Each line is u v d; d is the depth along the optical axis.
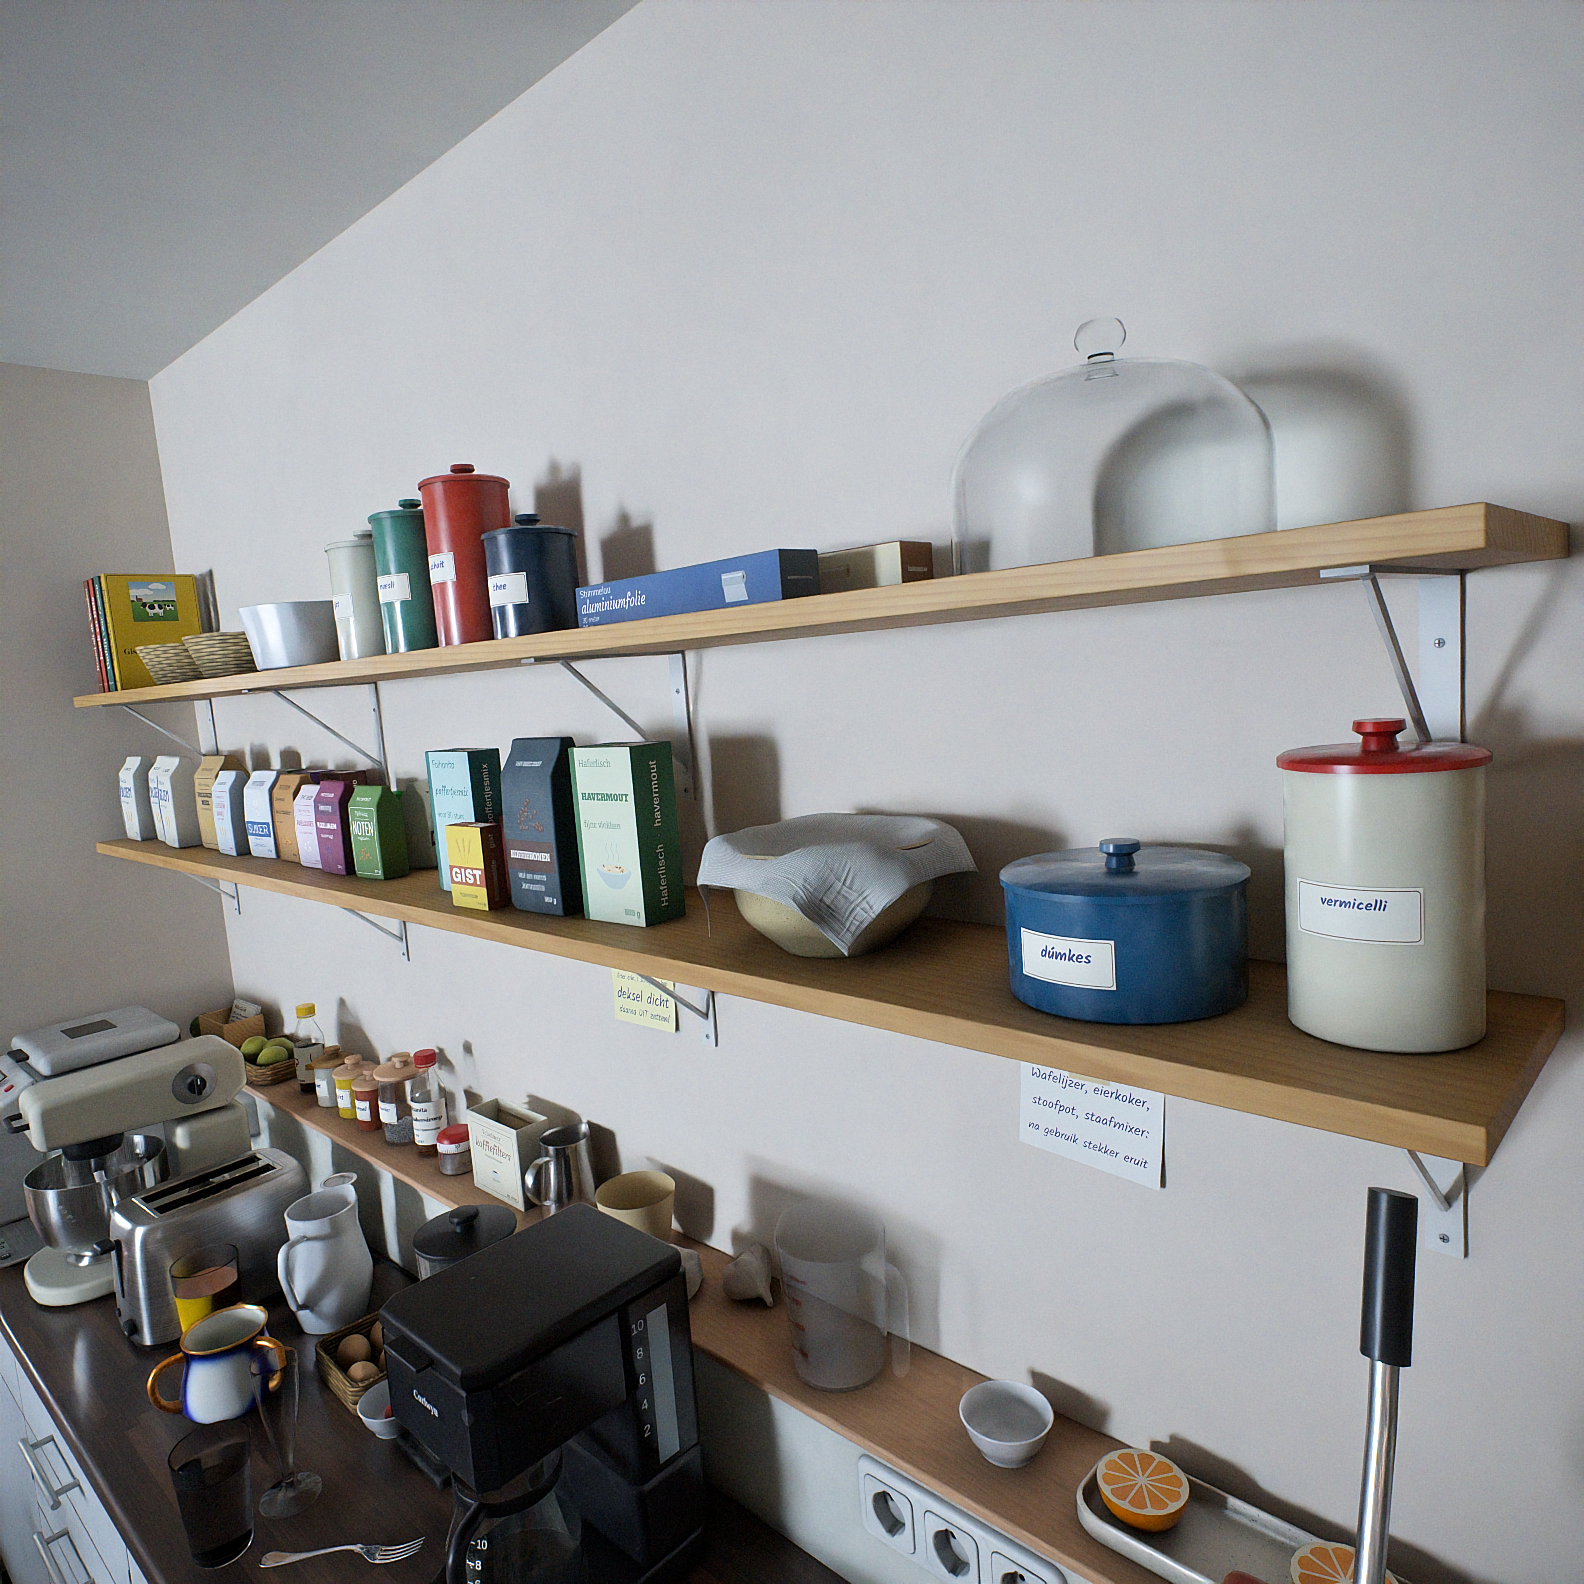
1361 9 0.717
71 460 2.263
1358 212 0.733
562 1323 0.979
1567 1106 0.720
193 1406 1.362
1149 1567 0.854
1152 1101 0.927
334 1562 1.156
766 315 1.109
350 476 1.781
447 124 1.392
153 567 2.378
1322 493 0.771
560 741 1.182
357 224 1.652
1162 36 0.805
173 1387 1.476
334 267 1.720
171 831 2.078
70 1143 1.717
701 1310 1.249
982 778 1.003
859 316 1.029
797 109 1.046
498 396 1.458
